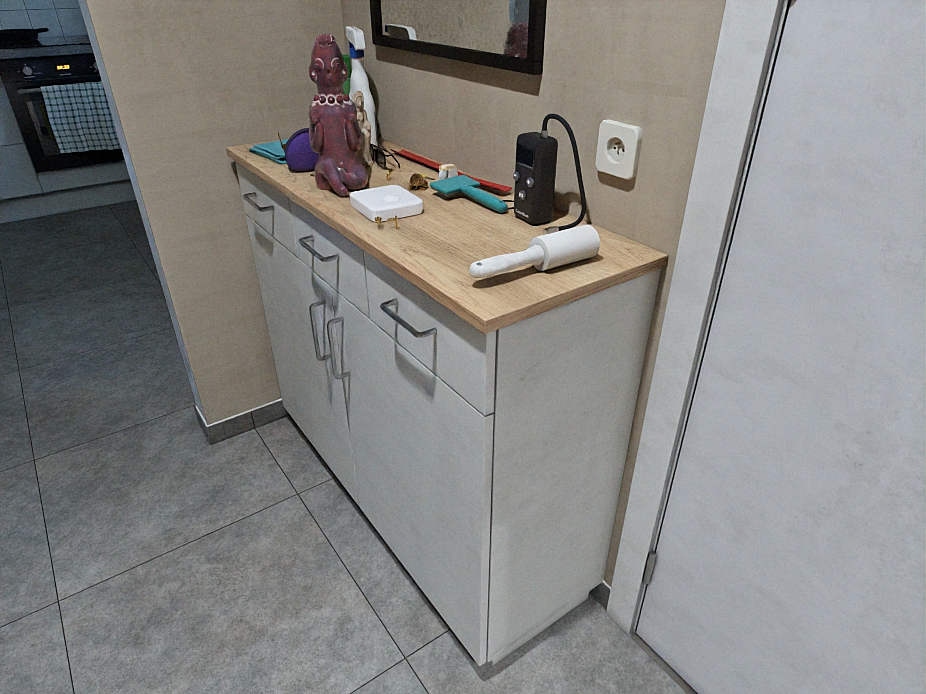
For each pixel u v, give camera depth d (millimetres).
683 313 987
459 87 1307
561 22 1026
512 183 1261
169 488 1791
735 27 779
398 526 1411
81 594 1491
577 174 1023
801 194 789
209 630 1410
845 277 776
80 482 1811
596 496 1232
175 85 1470
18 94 3319
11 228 3540
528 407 966
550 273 931
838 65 710
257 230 1609
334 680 1312
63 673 1325
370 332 1183
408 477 1259
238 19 1486
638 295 1009
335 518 1694
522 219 1126
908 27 645
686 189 929
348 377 1374
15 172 3493
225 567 1557
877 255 738
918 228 695
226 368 1873
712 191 877
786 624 1028
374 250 1023
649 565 1257
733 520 1053
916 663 860
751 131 815
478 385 901
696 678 1267
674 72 885
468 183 1233
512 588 1194
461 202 1206
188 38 1443
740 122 812
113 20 1347
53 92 3352
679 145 915
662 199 970
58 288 2889
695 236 924
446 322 922
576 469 1138
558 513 1171
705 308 950
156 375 2281
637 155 976
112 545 1616
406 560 1441
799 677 1041
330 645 1380
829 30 706
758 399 937
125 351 2421
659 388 1081
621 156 1005
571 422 1058
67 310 2706
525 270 940
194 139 1545
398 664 1342
